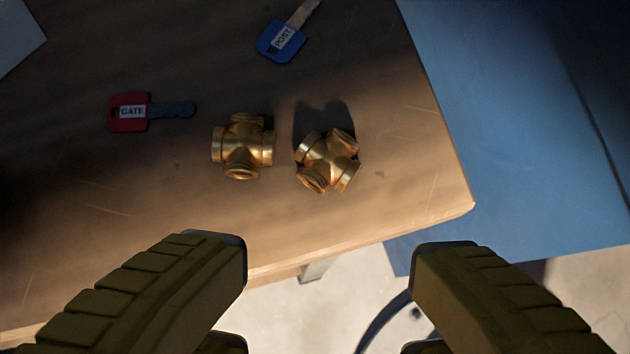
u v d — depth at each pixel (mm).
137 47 303
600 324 1047
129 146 287
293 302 1030
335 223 283
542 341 87
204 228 278
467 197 291
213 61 303
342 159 275
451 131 493
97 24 306
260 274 283
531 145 349
